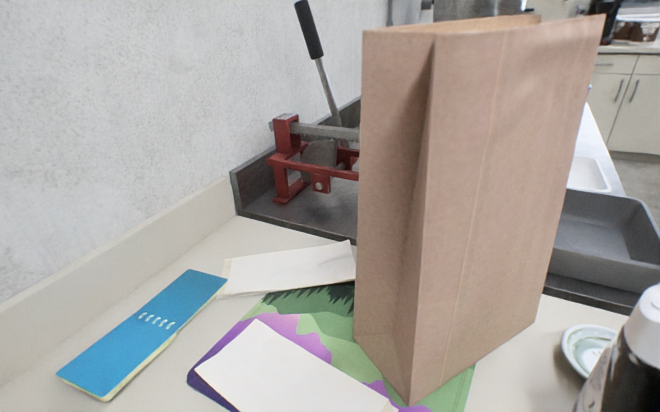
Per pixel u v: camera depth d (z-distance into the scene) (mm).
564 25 271
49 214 458
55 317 471
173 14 562
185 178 646
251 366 436
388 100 297
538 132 308
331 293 544
